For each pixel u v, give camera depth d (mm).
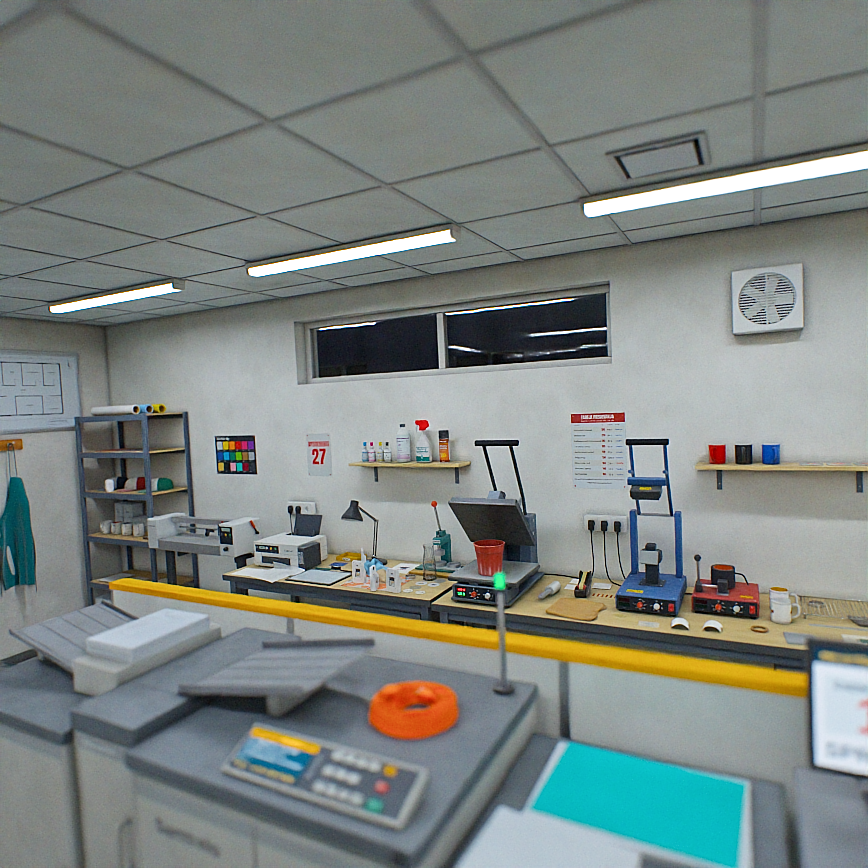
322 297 4213
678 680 1622
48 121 1615
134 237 2712
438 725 1512
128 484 4894
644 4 1236
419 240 2790
